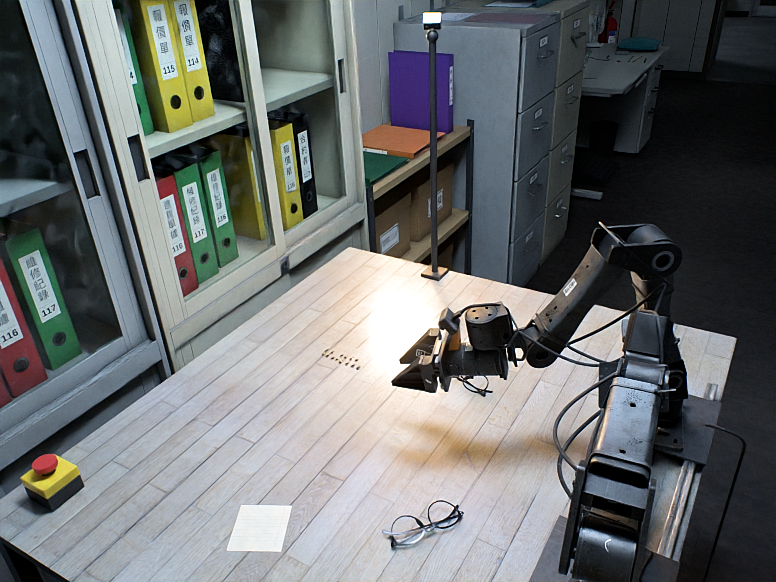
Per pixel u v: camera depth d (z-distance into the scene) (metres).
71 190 1.450
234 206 2.002
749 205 4.287
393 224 2.628
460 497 1.183
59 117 1.255
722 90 6.675
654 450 1.235
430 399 1.418
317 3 1.967
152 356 1.561
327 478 1.236
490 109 2.898
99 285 1.576
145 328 1.554
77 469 1.220
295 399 1.437
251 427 1.366
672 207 4.314
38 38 1.189
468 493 1.191
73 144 1.292
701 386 1.419
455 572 1.053
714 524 2.169
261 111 1.699
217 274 1.839
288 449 1.306
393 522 1.120
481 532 1.117
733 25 9.615
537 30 2.786
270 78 2.036
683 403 1.335
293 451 1.300
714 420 1.290
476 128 2.974
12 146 1.486
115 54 1.305
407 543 1.091
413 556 1.082
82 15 1.225
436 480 1.220
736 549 2.086
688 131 5.625
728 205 4.302
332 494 1.202
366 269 1.933
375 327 1.667
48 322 1.443
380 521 1.145
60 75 1.239
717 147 5.252
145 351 1.539
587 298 1.109
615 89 4.048
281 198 2.011
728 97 6.449
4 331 1.347
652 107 5.191
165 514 1.180
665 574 1.007
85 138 1.311
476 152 3.029
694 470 1.207
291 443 1.320
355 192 2.208
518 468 1.237
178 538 1.134
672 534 1.075
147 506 1.197
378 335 1.635
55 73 1.230
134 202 1.416
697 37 6.909
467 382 1.455
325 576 1.057
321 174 2.264
